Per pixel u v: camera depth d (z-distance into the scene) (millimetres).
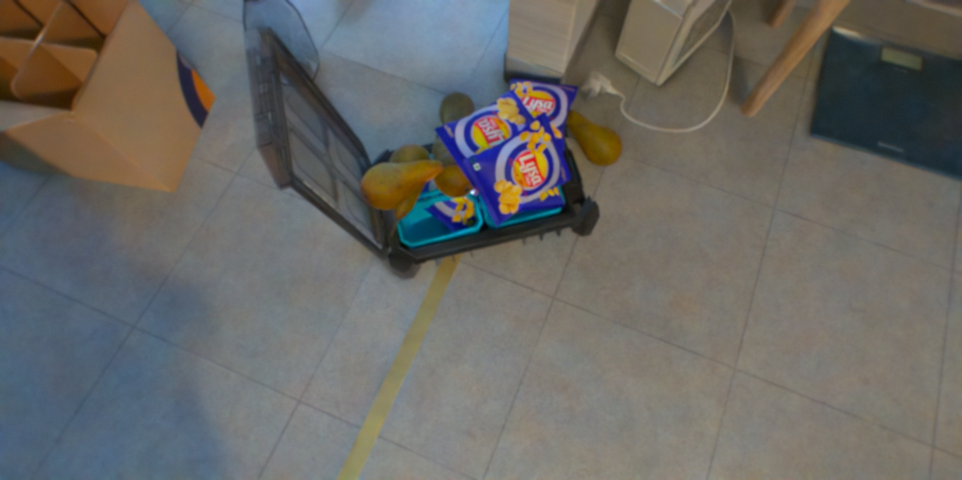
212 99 1064
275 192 1000
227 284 935
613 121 1063
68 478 821
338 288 934
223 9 1159
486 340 903
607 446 844
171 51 930
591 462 835
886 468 836
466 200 939
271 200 994
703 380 882
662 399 871
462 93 1004
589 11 1030
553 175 851
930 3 1065
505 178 814
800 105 1081
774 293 937
